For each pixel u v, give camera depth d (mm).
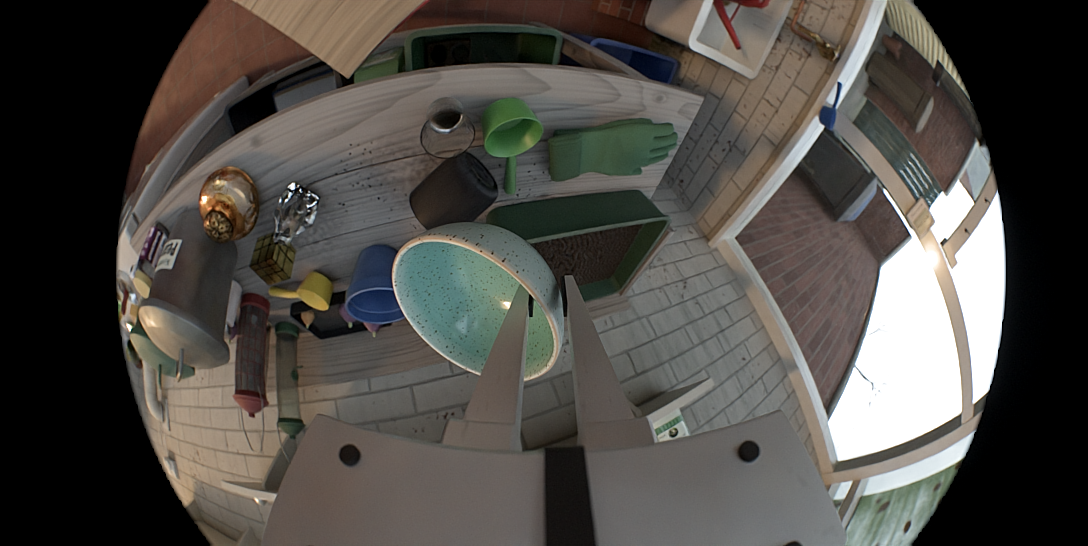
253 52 262
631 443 67
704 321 816
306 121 182
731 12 499
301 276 354
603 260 636
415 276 192
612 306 738
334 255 362
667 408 449
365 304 399
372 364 521
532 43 689
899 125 1105
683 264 935
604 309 728
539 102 305
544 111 319
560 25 815
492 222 419
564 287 158
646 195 566
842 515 262
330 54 163
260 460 277
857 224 2318
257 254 228
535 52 693
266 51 310
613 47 959
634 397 645
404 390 542
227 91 232
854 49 226
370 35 174
